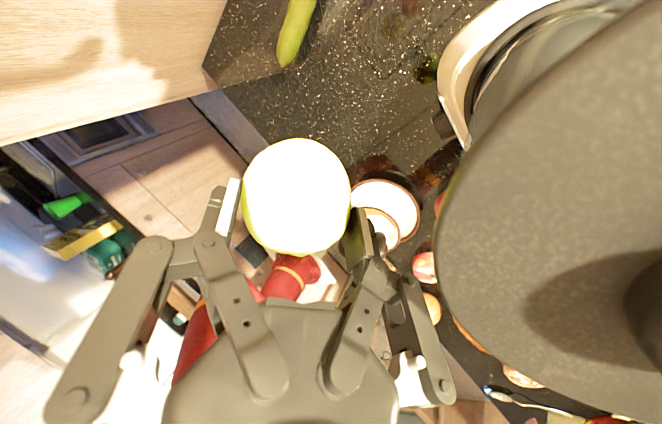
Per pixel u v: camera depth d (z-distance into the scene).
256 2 0.403
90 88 0.372
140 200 1.272
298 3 0.350
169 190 1.383
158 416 0.075
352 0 0.352
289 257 0.971
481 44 0.230
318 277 1.009
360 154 0.479
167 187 1.382
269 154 0.135
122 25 0.329
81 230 1.170
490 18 0.240
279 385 0.078
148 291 0.087
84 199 1.171
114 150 1.278
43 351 1.266
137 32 0.353
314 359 0.095
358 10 0.356
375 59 0.381
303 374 0.090
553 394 0.638
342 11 0.364
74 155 1.153
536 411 0.704
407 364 0.114
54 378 1.106
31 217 1.389
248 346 0.083
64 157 1.126
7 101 0.304
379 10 0.346
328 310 0.109
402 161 0.454
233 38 0.451
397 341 0.129
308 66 0.426
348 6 0.358
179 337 1.623
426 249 0.542
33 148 1.077
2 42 0.255
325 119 0.468
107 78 0.379
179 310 1.510
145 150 1.380
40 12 0.257
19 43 0.266
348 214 0.149
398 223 0.444
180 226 1.350
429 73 0.364
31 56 0.283
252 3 0.406
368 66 0.390
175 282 1.311
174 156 1.475
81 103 0.382
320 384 0.090
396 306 0.146
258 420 0.078
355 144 0.472
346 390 0.085
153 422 0.074
